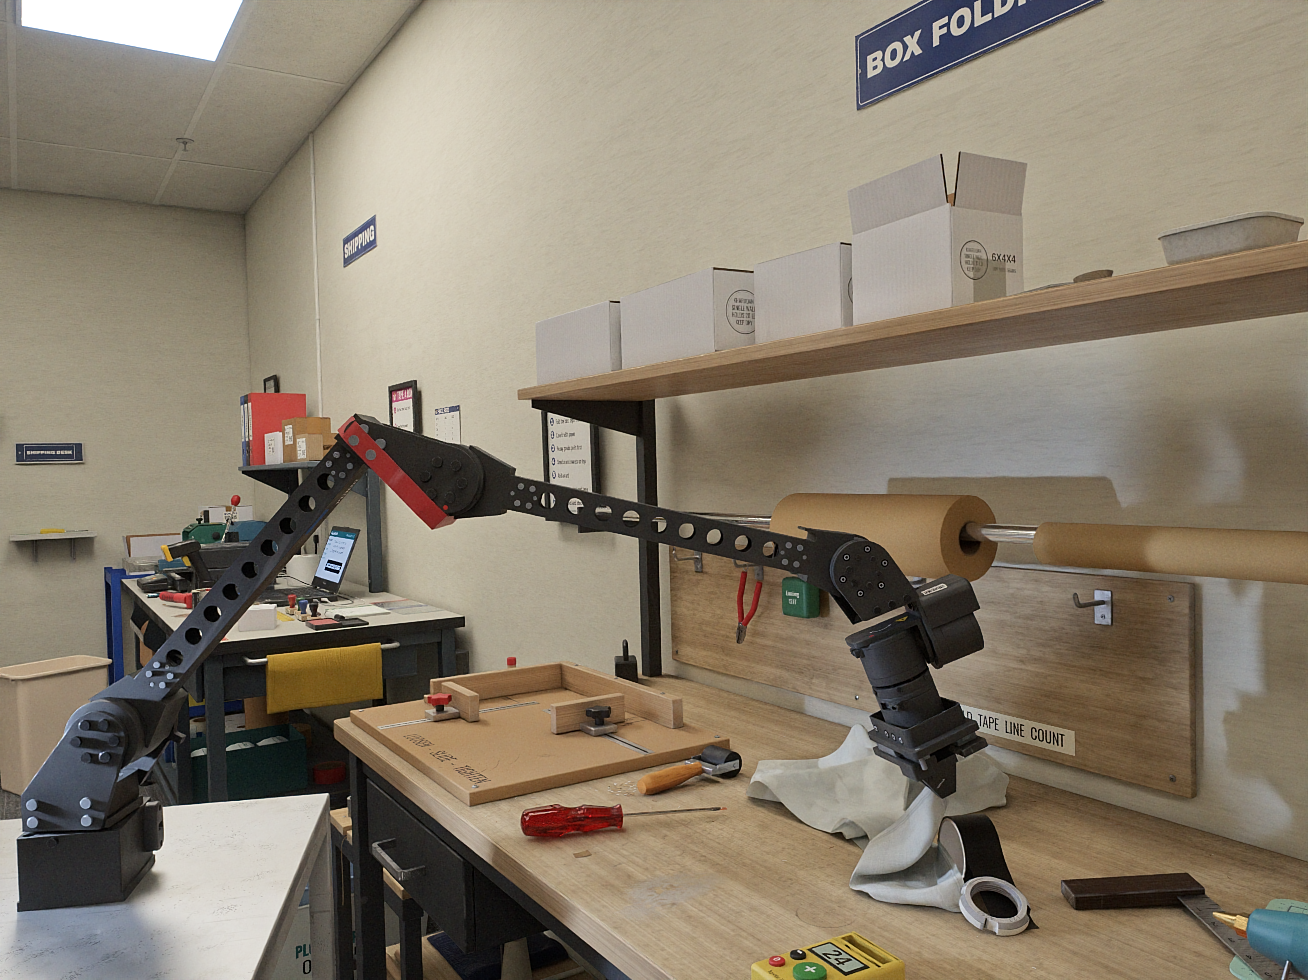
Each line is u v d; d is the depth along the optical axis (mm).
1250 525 1031
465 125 2752
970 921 865
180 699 955
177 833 1080
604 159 2118
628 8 2016
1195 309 894
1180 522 1093
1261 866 983
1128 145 1128
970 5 1301
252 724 3593
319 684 2546
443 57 2871
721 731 1532
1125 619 1134
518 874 1045
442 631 2827
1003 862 925
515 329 2525
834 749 1421
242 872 968
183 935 838
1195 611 1082
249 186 4873
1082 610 1180
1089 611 1172
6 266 4804
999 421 1290
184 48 3272
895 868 954
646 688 1561
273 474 4404
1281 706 1011
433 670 3127
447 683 1641
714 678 1846
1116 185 1142
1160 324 991
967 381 1331
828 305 1202
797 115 1597
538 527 2453
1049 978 781
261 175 4701
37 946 824
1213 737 1071
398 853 1487
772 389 1675
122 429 5077
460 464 898
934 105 1361
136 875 947
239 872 969
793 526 1319
